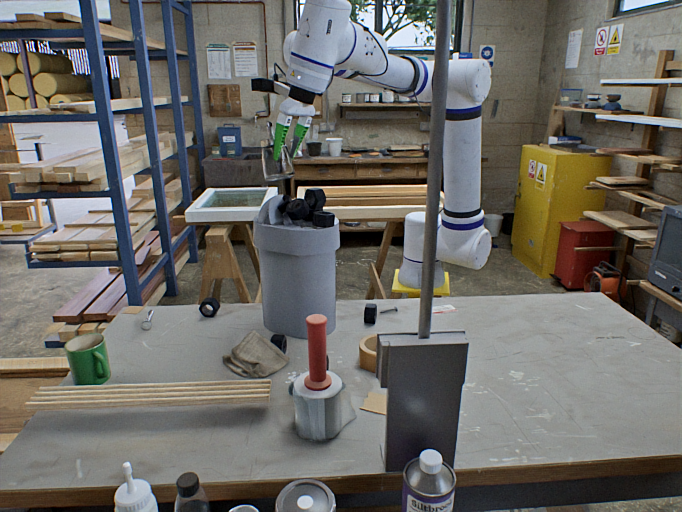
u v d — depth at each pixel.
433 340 0.729
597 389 1.019
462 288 3.641
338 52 1.036
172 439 0.878
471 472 0.810
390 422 0.764
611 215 3.145
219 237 2.442
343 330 1.274
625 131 3.362
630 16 3.260
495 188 4.985
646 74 3.126
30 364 1.471
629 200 3.343
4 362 1.481
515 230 4.227
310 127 4.648
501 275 3.888
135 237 2.928
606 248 3.315
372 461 0.827
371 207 2.556
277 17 4.293
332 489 0.803
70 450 0.849
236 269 2.565
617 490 0.930
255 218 1.217
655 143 3.058
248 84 4.474
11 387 1.409
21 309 3.306
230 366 1.098
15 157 4.733
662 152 3.006
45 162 2.566
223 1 4.194
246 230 3.125
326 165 4.146
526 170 3.976
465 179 1.645
